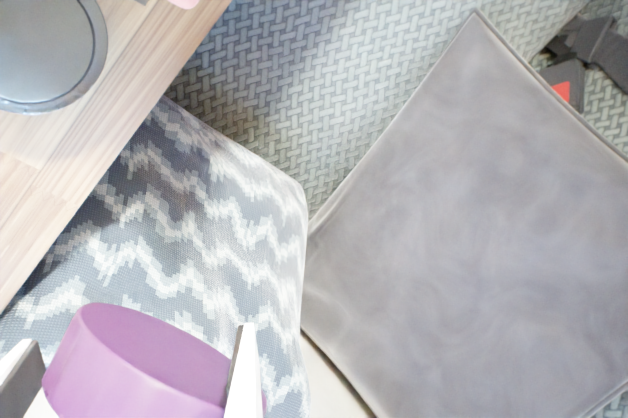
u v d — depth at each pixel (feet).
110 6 1.222
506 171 2.373
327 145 2.703
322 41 2.419
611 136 2.629
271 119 2.565
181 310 1.905
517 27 2.613
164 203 1.969
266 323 2.155
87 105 1.330
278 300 2.247
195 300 1.949
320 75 2.505
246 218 2.271
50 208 1.455
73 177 1.423
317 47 2.429
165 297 1.889
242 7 2.253
